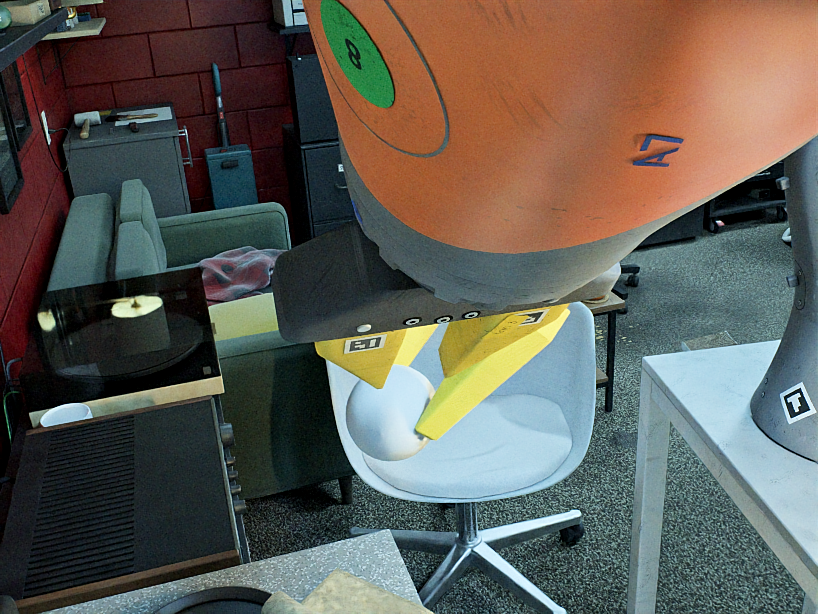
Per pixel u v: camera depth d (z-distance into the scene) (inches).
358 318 12.78
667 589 81.89
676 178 6.13
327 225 148.99
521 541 85.19
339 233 12.68
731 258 160.23
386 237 9.41
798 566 33.89
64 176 129.22
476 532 82.58
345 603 33.64
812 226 36.08
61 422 55.21
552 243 7.59
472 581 84.80
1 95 86.38
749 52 4.73
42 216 102.93
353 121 7.40
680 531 89.59
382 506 97.08
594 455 103.63
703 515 91.74
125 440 50.66
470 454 73.15
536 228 7.11
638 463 51.52
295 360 86.48
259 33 156.65
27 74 107.41
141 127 134.13
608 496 95.98
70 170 127.49
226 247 130.19
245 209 130.54
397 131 6.61
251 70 158.77
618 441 105.99
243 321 95.98
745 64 4.81
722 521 90.59
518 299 9.67
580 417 74.75
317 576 35.43
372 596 33.91
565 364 80.84
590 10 4.37
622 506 94.16
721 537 88.25
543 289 9.31
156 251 107.64
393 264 10.13
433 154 6.47
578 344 79.13
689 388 45.23
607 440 106.37
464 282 9.28
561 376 81.30
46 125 117.73
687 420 43.37
